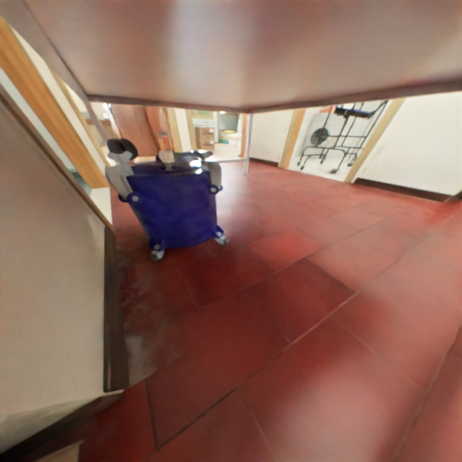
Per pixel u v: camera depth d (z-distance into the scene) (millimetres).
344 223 858
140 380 307
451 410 280
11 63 769
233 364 330
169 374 315
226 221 856
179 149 2125
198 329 388
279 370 323
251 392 295
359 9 240
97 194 1178
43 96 875
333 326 399
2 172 267
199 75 538
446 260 616
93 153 1401
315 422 266
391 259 616
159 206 434
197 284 501
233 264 579
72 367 218
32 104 882
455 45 331
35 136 427
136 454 237
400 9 239
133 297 459
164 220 474
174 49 369
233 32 301
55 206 376
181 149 2137
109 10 252
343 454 240
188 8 244
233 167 2154
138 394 291
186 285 497
